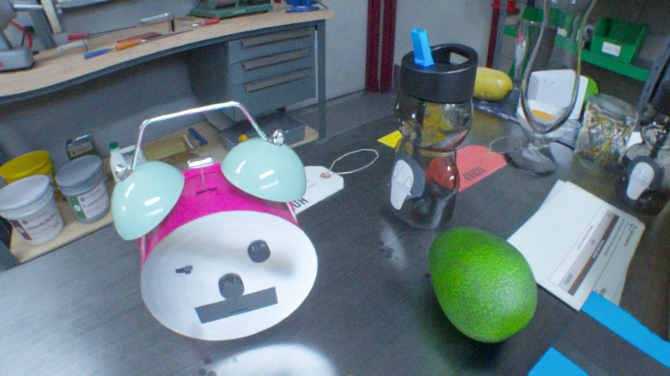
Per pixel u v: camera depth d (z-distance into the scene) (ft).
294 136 6.412
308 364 0.734
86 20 4.862
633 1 4.843
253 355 0.746
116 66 3.784
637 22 4.909
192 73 6.309
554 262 0.967
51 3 3.202
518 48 2.187
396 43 9.895
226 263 0.625
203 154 6.165
